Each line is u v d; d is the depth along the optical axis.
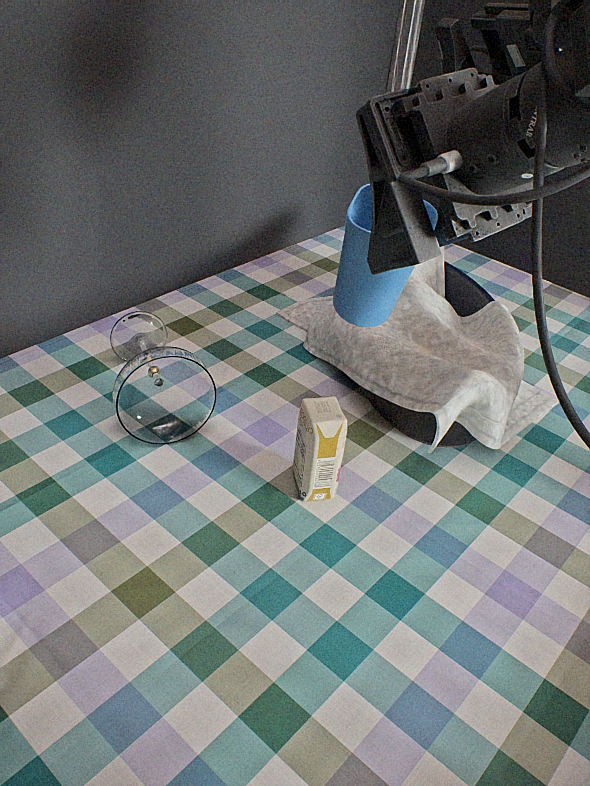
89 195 0.798
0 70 0.653
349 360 0.773
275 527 0.627
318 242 1.167
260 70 0.910
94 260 0.847
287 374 0.832
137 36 0.748
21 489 0.637
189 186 0.911
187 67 0.819
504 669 0.526
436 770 0.457
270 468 0.692
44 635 0.515
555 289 1.097
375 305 0.520
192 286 0.997
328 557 0.603
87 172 0.781
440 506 0.668
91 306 0.877
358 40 1.033
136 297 0.931
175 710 0.477
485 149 0.365
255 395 0.791
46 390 0.764
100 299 0.884
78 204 0.792
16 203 0.731
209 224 0.973
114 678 0.492
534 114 0.332
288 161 1.040
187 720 0.472
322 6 0.942
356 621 0.551
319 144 1.078
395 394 0.706
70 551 0.583
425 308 0.814
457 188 0.391
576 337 0.972
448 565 0.607
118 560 0.580
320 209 1.160
